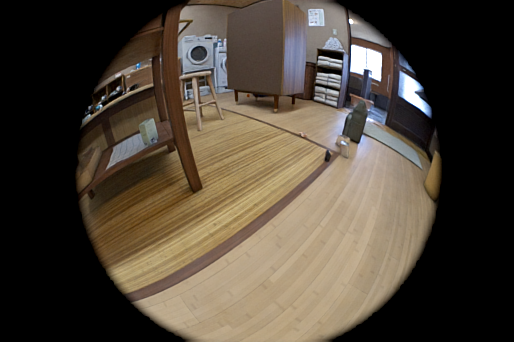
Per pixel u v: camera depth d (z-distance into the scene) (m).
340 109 1.790
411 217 0.367
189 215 0.446
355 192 0.528
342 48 1.367
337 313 0.187
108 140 0.530
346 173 0.629
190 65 1.949
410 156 0.813
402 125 1.251
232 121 1.153
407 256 0.236
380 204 0.462
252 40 1.004
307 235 0.396
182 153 0.424
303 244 0.373
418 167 0.695
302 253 0.351
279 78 1.085
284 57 0.945
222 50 2.036
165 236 0.371
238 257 0.345
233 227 0.420
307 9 1.218
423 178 0.577
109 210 0.394
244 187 0.559
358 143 0.908
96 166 0.319
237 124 1.093
